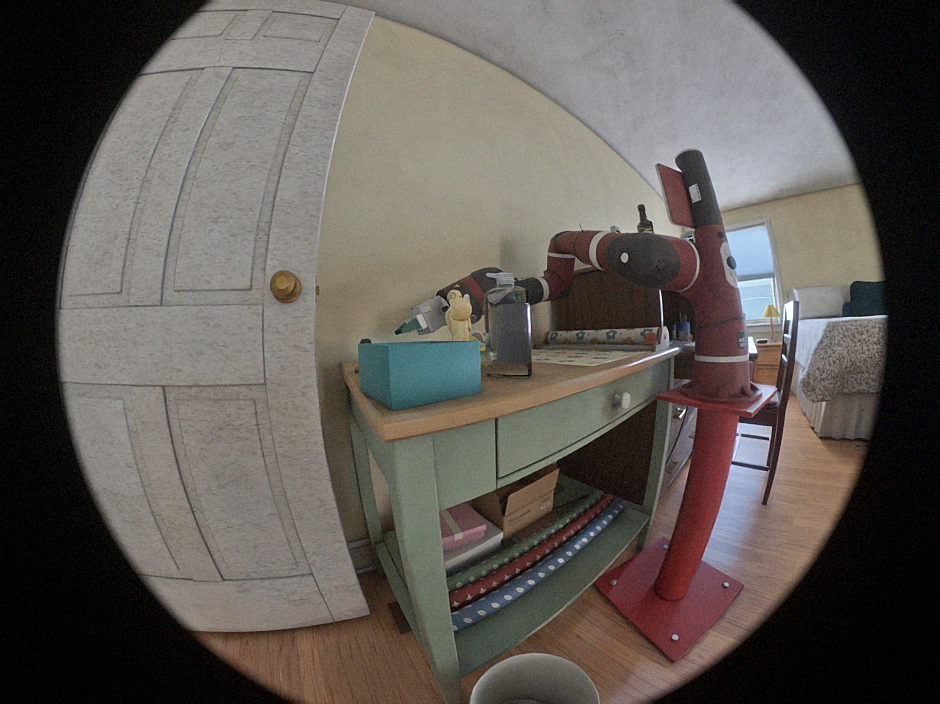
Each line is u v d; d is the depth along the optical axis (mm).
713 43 583
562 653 322
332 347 679
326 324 673
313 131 461
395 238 794
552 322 1174
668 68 887
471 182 966
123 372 239
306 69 430
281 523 393
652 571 506
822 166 932
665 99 1143
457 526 574
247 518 353
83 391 170
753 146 1222
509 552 539
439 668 199
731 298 398
